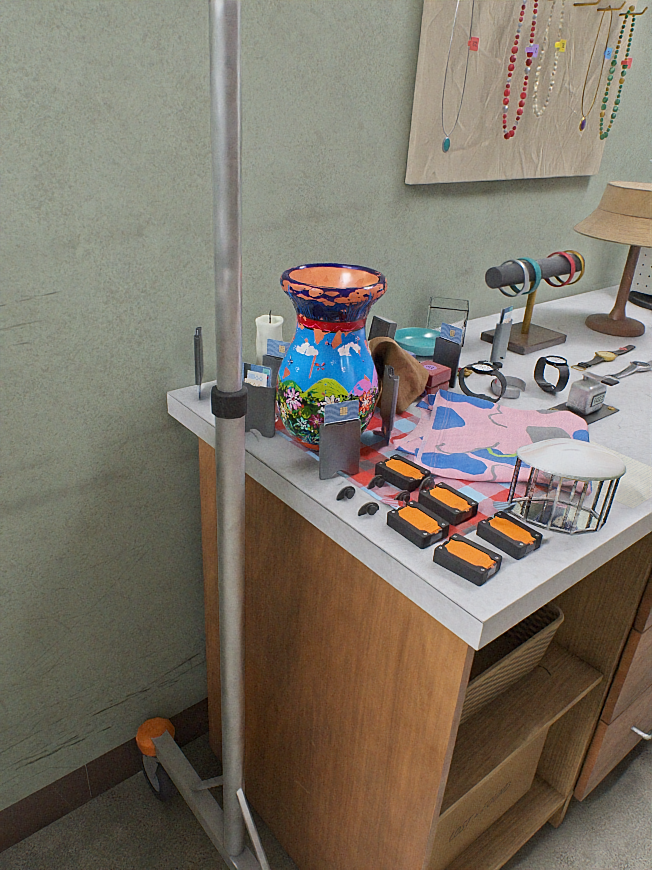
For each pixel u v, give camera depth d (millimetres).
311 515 836
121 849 1255
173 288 1018
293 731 1104
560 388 1138
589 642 1151
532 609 711
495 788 1159
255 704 1198
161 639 1296
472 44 1150
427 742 818
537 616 1150
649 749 1514
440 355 1156
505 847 1197
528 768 1237
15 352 906
